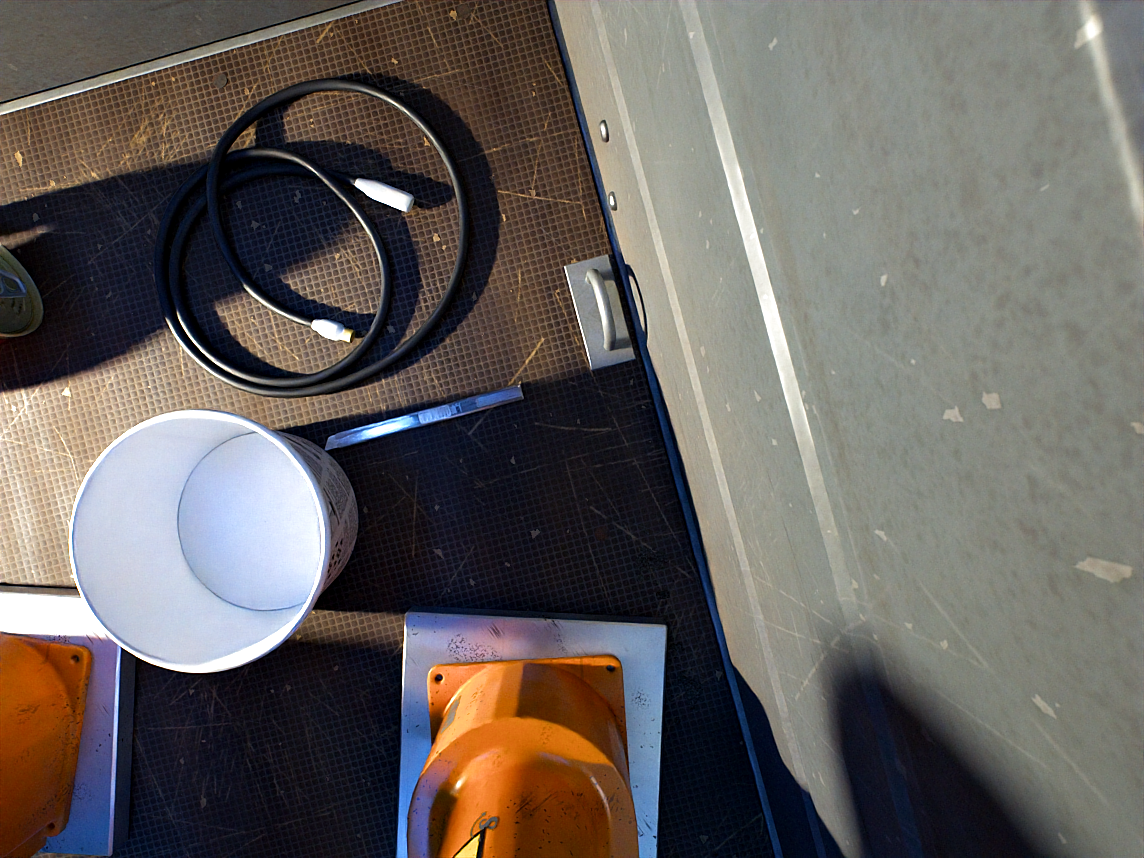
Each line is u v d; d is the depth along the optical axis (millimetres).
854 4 98
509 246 382
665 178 235
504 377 382
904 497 123
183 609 351
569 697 323
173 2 347
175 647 321
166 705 387
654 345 350
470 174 382
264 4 365
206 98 386
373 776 384
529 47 382
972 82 79
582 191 381
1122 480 73
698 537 373
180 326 381
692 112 186
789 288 151
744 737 380
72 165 389
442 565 383
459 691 359
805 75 118
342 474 376
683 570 379
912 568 127
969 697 119
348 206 376
